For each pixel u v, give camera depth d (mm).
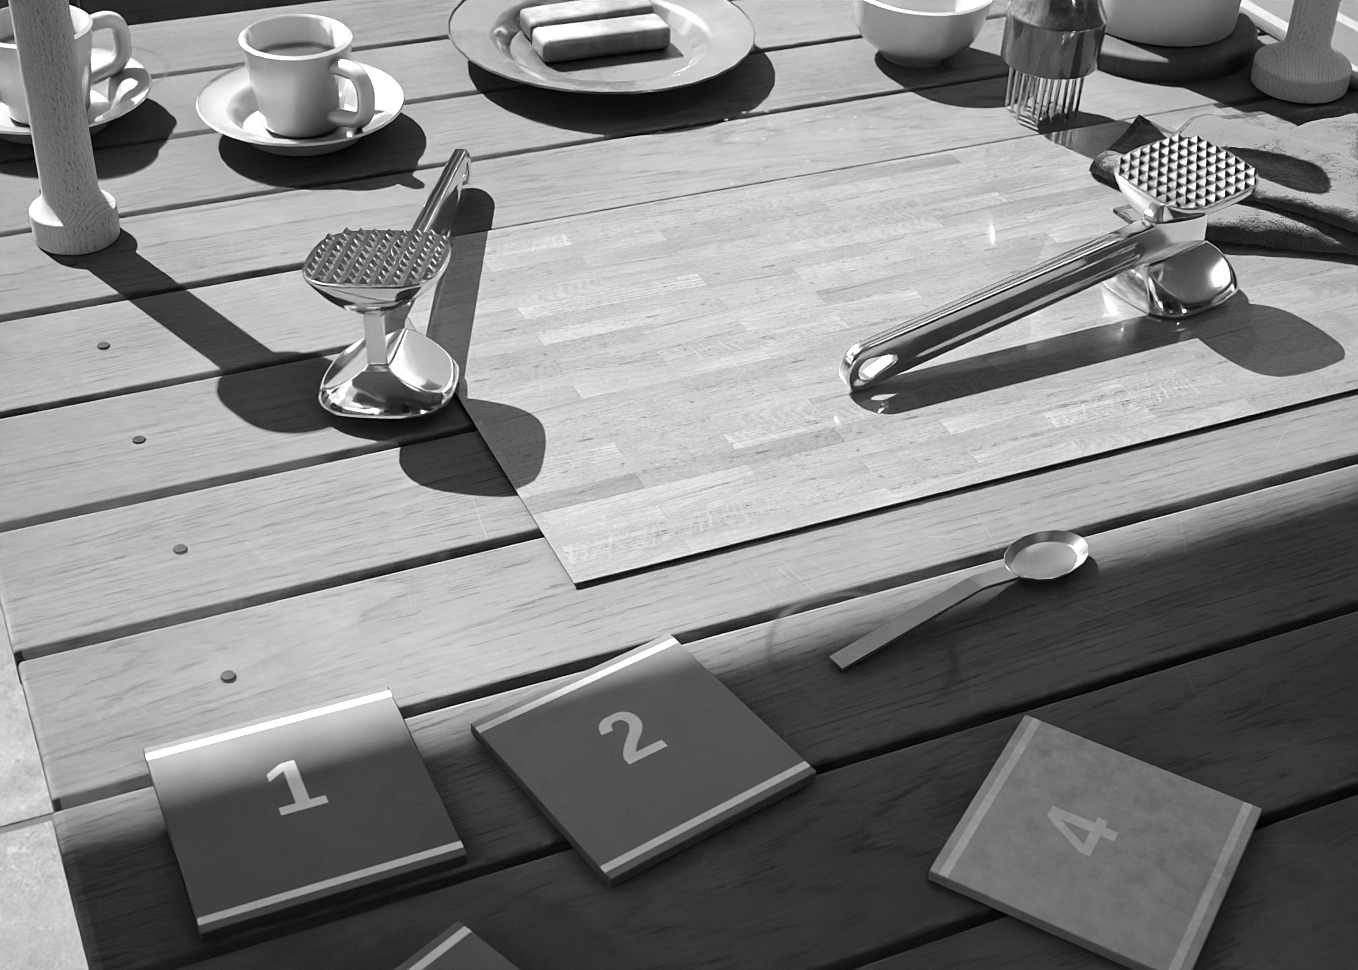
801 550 780
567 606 745
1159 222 916
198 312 907
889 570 772
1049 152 1084
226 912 607
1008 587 767
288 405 847
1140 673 736
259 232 971
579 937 612
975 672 724
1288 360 913
